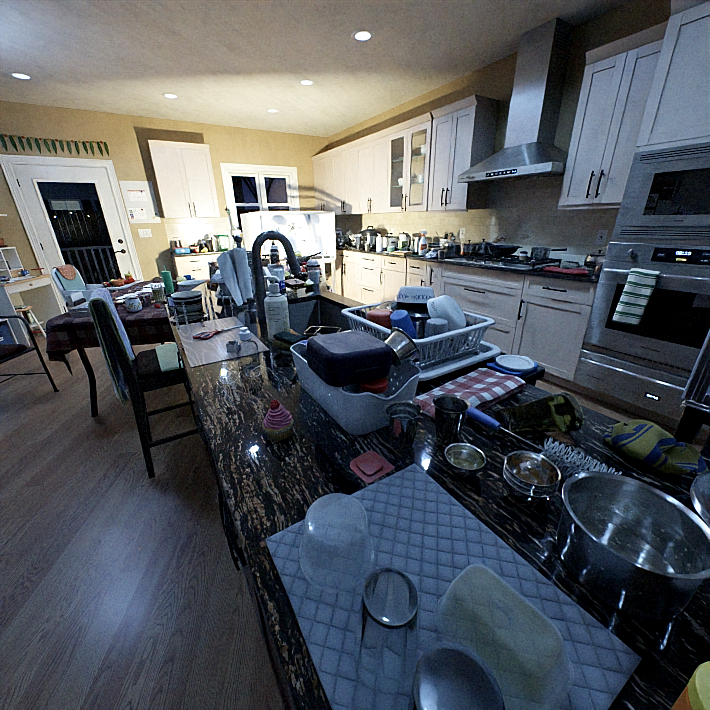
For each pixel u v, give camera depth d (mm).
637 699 306
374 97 3950
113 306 1759
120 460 1979
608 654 331
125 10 2227
